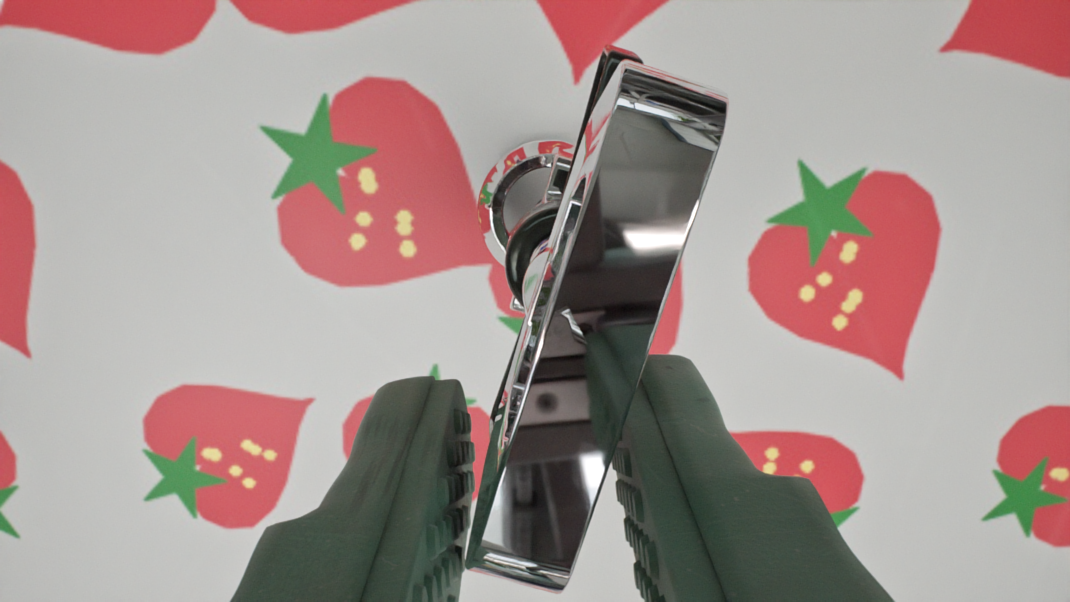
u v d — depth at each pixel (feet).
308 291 0.784
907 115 0.749
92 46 0.736
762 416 0.811
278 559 0.200
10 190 0.764
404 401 0.294
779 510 0.198
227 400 0.808
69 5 0.728
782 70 0.740
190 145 0.755
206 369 0.801
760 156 0.757
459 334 0.793
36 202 0.766
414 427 0.273
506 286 0.783
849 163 0.758
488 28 0.733
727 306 0.787
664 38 0.734
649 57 0.738
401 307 0.788
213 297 0.786
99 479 0.826
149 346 0.796
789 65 0.739
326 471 0.824
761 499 0.203
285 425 0.813
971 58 0.738
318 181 0.762
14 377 0.803
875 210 0.767
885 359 0.798
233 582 0.851
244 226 0.771
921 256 0.777
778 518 0.195
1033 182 0.761
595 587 0.851
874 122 0.750
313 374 0.802
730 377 0.802
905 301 0.786
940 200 0.765
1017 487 0.827
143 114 0.749
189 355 0.798
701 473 0.218
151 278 0.782
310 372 0.802
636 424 0.260
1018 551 0.843
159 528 0.838
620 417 0.235
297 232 0.772
